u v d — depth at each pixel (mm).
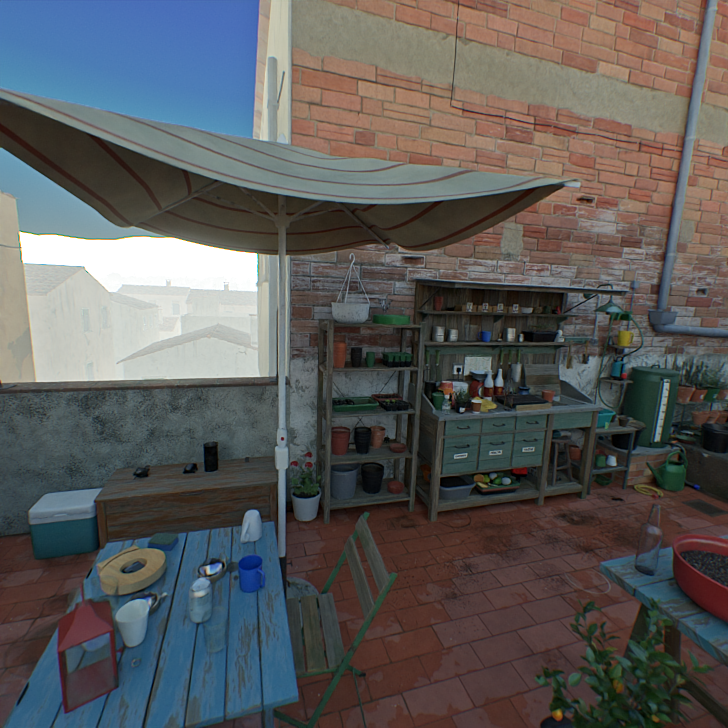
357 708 1641
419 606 2203
